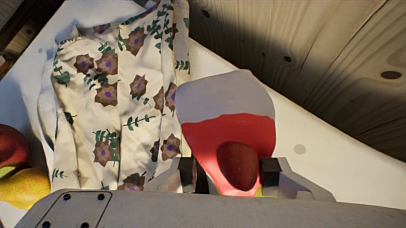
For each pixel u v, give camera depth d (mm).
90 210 112
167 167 306
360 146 280
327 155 287
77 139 387
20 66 524
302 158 295
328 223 87
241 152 136
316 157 290
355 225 85
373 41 366
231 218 95
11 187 355
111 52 419
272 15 454
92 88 401
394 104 443
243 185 124
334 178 280
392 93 425
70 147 369
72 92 411
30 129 470
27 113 483
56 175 356
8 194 352
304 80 554
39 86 489
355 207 92
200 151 158
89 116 393
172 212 102
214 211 99
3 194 347
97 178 359
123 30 420
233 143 144
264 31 511
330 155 286
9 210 441
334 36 396
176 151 308
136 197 115
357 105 499
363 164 274
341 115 567
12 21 1103
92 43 438
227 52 726
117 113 382
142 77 374
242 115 153
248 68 712
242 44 623
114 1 469
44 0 1567
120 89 388
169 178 140
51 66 451
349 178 275
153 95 355
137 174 335
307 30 423
